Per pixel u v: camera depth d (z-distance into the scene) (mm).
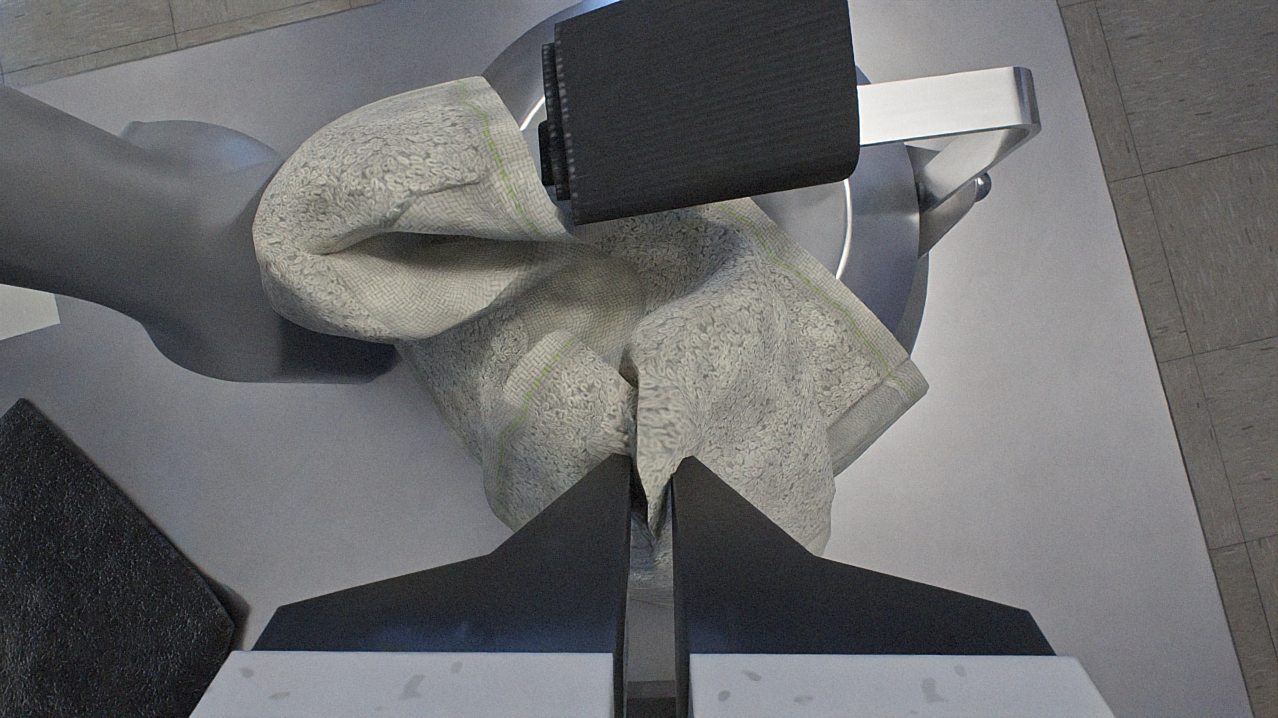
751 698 64
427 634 74
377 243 141
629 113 107
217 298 168
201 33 1183
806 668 67
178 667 261
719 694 64
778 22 99
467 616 76
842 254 172
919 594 79
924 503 269
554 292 161
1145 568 266
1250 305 1120
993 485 269
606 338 159
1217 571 1097
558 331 136
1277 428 1108
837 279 168
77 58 1184
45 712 259
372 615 76
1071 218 274
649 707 251
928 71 279
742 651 72
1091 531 267
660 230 147
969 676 66
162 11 1186
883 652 71
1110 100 1144
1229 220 1129
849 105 97
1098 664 264
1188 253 1127
